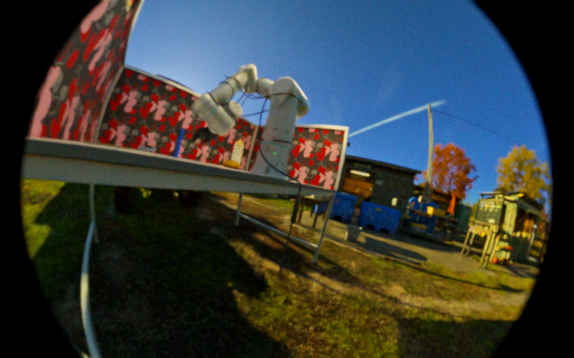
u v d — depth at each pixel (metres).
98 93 0.260
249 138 2.006
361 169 6.935
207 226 1.812
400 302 0.843
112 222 0.884
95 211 0.797
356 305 0.877
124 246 0.731
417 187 7.987
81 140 0.240
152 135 0.928
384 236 3.159
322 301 0.922
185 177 0.235
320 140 1.596
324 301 0.916
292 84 0.483
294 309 0.797
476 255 1.655
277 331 0.589
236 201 3.737
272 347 0.479
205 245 1.357
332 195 1.367
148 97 0.766
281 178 0.535
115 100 0.508
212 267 1.043
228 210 2.792
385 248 2.299
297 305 0.851
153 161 0.169
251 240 1.797
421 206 3.617
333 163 1.518
